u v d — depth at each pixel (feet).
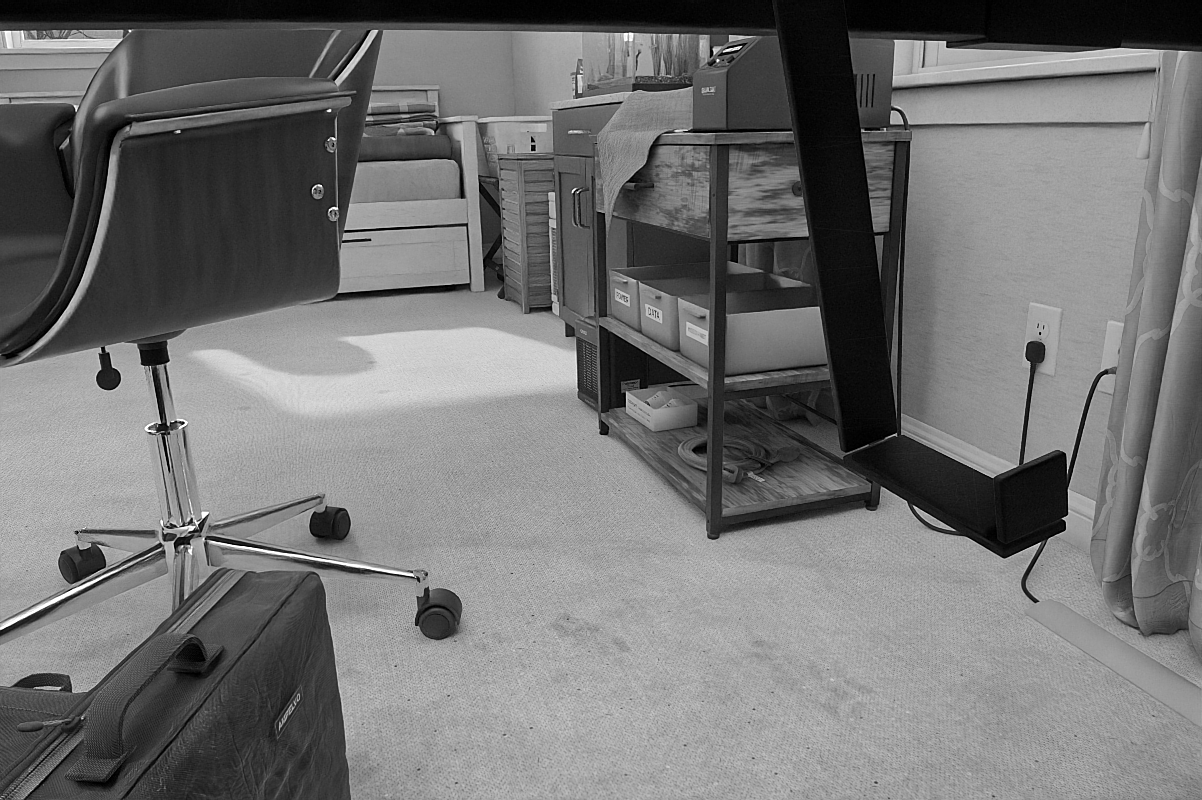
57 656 3.810
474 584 4.395
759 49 4.176
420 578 3.870
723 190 4.280
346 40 3.122
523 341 9.532
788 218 4.455
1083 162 4.374
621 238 7.463
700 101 4.434
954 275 5.375
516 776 3.062
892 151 4.548
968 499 0.669
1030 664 3.628
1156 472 3.553
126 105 2.416
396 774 3.080
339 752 2.707
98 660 3.780
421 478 5.773
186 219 2.701
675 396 6.407
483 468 5.926
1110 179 4.235
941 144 5.347
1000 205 4.946
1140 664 3.531
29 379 8.418
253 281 2.993
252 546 3.794
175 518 3.680
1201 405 3.522
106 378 3.799
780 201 4.415
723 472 5.242
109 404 7.545
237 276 2.924
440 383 7.981
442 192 12.200
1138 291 3.863
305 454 6.251
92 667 3.728
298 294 3.243
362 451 6.290
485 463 6.016
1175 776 2.961
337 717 2.676
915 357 5.822
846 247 0.732
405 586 4.386
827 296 0.739
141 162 2.532
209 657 2.119
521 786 3.014
